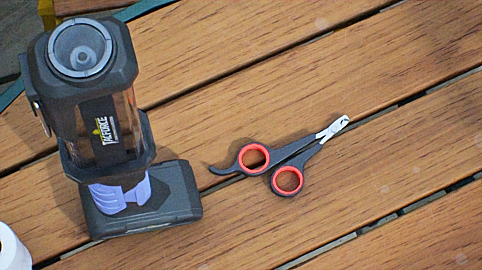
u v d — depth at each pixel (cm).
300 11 98.9
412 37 98.3
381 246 92.6
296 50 97.8
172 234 92.5
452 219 93.4
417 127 95.8
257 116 95.8
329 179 94.2
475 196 94.0
